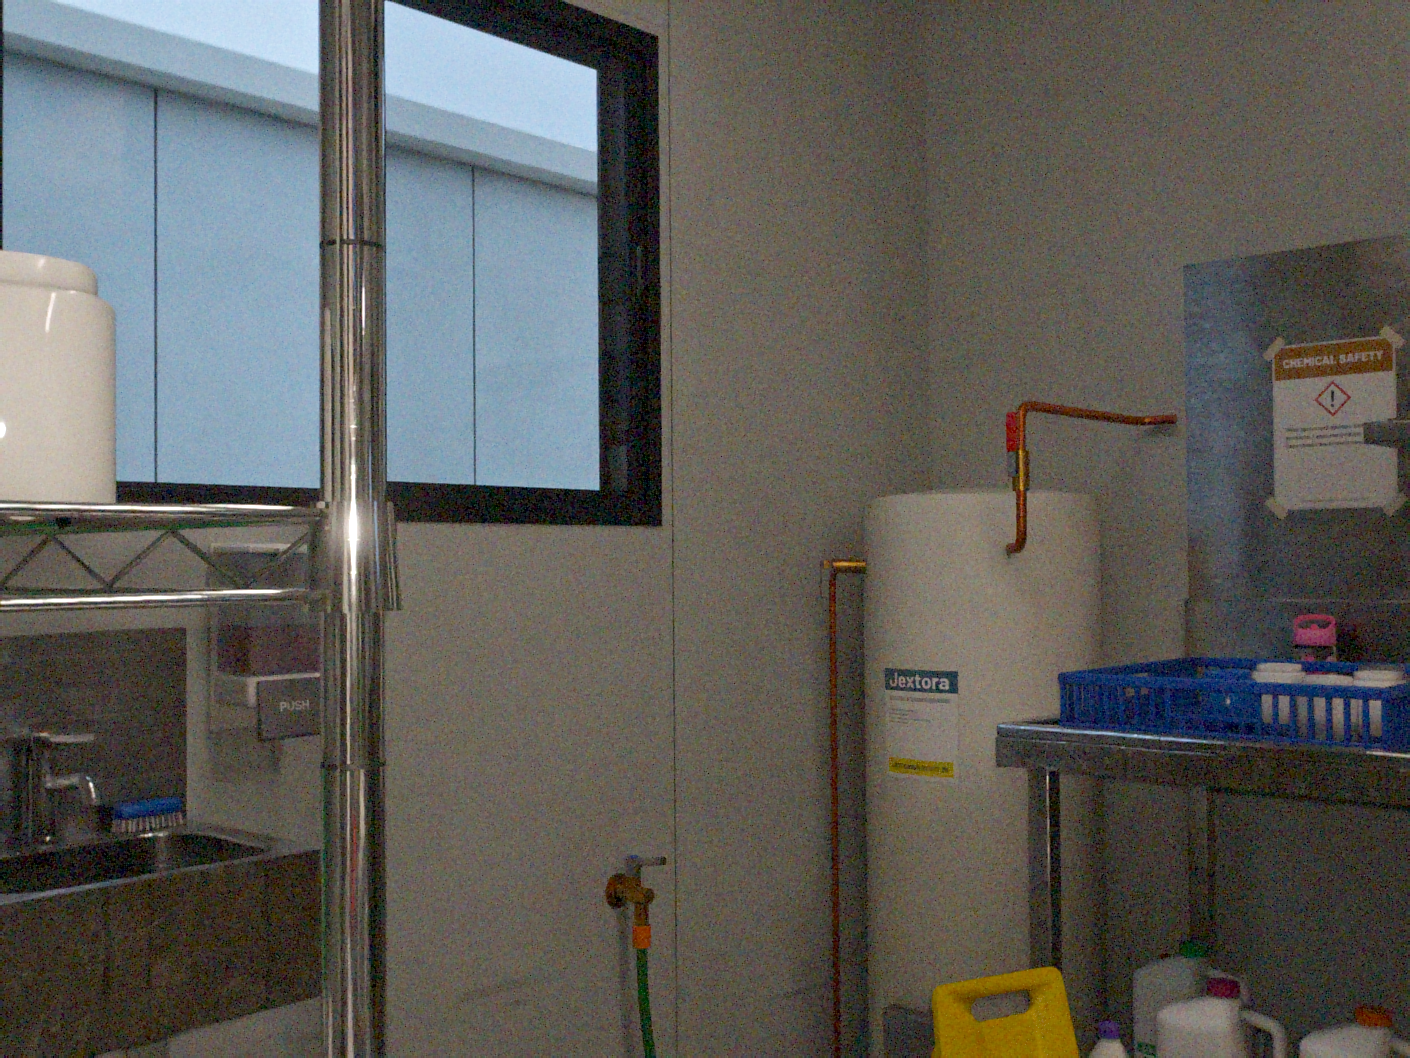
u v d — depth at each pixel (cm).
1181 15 291.5
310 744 210.4
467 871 230.7
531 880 240.4
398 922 220.9
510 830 237.3
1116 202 300.2
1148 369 295.3
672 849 264.9
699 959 269.8
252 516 54.3
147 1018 156.8
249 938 165.9
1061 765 227.1
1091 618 275.3
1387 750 197.4
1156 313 294.3
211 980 162.3
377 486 57.3
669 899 264.3
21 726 179.1
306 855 171.5
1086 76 304.9
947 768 268.3
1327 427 271.6
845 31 309.1
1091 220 303.9
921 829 271.0
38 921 148.5
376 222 57.5
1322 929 271.6
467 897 230.6
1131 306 297.8
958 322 324.8
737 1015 277.3
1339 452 270.1
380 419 57.5
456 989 228.7
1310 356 273.8
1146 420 291.5
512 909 237.3
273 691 194.3
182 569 196.4
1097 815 275.7
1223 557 284.5
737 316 281.5
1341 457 269.9
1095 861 274.6
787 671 290.4
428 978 224.8
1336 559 270.5
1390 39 265.3
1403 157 263.7
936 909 269.0
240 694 194.0
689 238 271.9
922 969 270.6
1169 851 291.3
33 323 53.4
